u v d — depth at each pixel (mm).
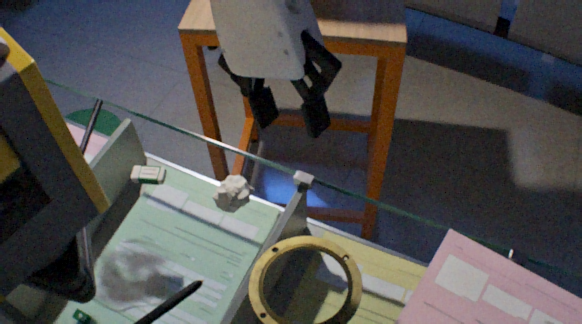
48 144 408
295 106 1888
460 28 2155
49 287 537
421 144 1755
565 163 1675
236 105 1904
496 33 1666
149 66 2070
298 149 1763
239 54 482
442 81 1946
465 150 1731
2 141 357
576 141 1736
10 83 344
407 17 2207
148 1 2380
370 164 1545
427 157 1719
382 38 909
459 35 2124
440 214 1579
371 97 1902
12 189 376
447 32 2137
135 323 514
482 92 1904
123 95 1972
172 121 1870
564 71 1977
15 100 356
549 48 1439
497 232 1525
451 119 1822
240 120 1857
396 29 925
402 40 905
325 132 1805
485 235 1521
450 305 523
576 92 1897
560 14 1290
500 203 1590
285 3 423
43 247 465
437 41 2099
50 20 2362
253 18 438
